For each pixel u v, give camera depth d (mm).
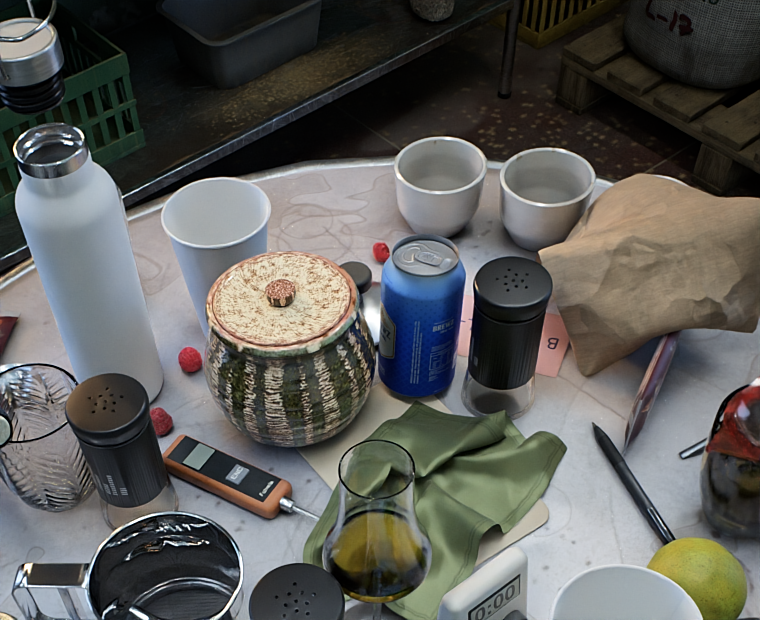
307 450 816
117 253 723
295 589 602
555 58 2688
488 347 763
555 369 850
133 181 2074
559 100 2567
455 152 936
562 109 2564
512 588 663
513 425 817
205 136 2144
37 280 949
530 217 885
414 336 777
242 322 732
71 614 685
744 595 665
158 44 2350
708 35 2202
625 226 788
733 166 2284
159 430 827
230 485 781
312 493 795
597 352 822
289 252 775
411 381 814
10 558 777
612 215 843
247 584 752
